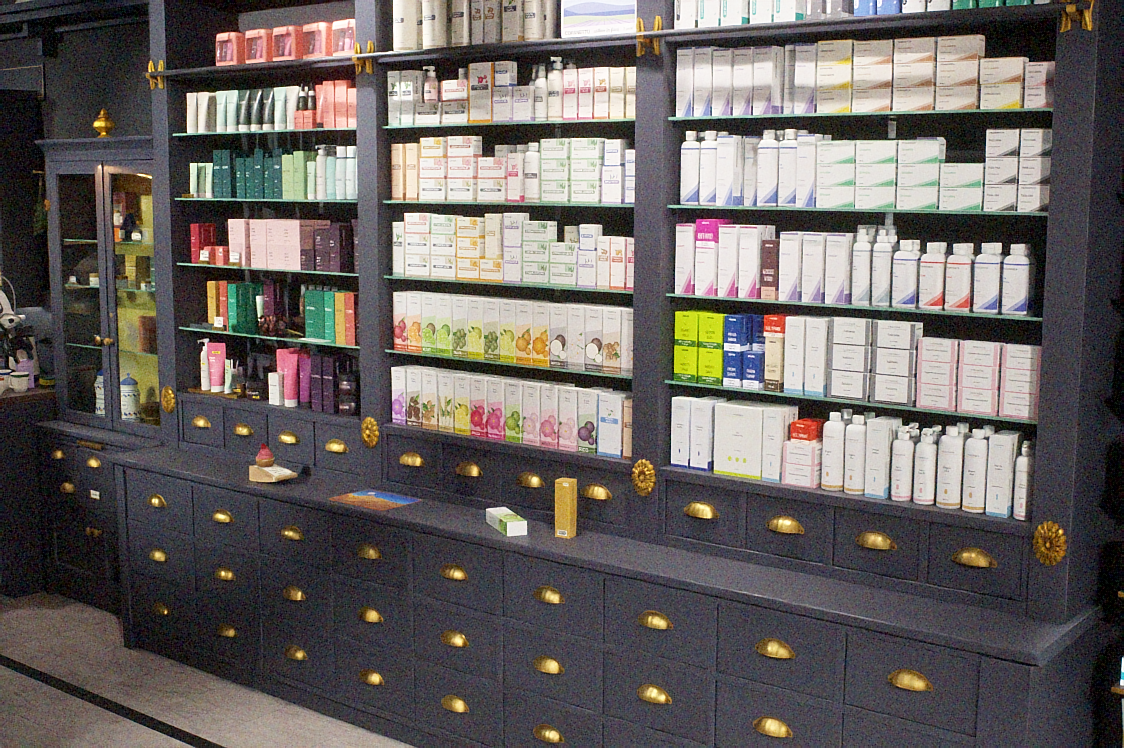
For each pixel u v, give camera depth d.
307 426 4.942
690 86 3.831
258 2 5.305
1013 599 3.383
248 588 4.892
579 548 3.984
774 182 3.729
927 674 3.298
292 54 4.808
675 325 3.961
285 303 5.396
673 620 3.749
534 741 4.117
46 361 6.590
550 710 4.063
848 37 3.657
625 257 4.051
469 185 4.384
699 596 3.680
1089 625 3.389
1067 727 3.388
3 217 6.361
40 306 6.571
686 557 3.892
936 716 3.295
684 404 3.960
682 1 3.799
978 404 3.423
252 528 4.840
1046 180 3.254
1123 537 3.545
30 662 5.226
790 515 3.748
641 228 3.932
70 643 5.448
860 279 3.589
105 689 4.957
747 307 4.105
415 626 4.380
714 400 3.937
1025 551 3.342
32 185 6.462
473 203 4.346
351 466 4.821
